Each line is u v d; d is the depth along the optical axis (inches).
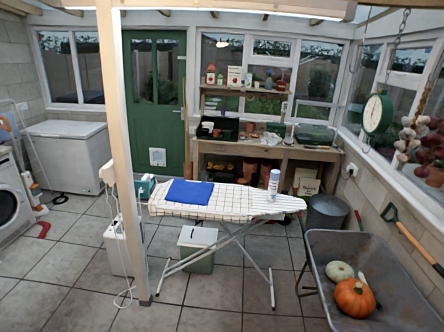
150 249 89.23
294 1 33.18
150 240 93.59
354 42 99.60
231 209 57.70
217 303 70.81
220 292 74.48
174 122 126.45
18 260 78.29
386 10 76.89
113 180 48.29
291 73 109.62
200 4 34.48
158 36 108.18
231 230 102.31
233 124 114.03
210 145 102.52
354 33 98.04
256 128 118.22
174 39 108.85
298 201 62.28
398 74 67.91
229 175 116.42
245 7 34.23
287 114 117.56
